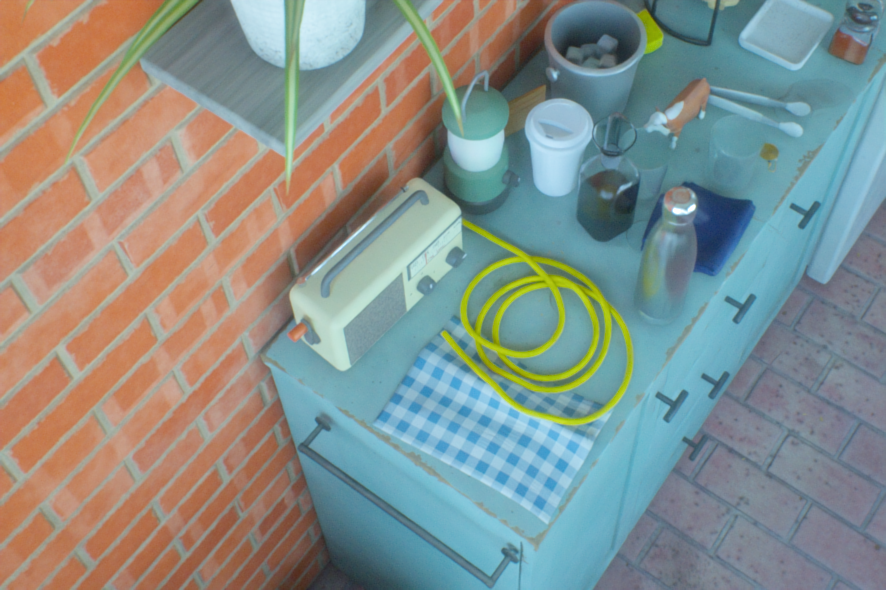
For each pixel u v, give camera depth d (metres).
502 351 1.659
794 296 2.731
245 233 1.492
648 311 1.670
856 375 2.626
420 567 2.001
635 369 1.665
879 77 2.094
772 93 1.927
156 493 1.641
